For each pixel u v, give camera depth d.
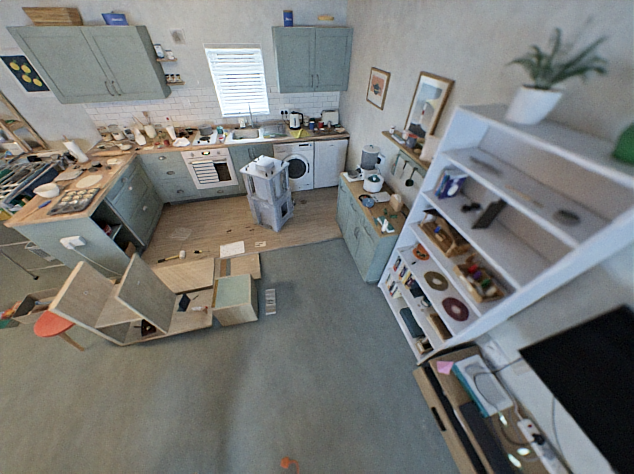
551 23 0.891
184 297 1.956
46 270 2.424
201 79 2.748
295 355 1.855
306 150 3.135
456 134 1.179
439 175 1.371
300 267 2.517
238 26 2.491
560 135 0.812
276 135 3.051
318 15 2.590
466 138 1.215
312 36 2.468
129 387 1.669
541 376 1.036
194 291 2.220
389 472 1.373
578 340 0.877
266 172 2.422
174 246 2.715
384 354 1.871
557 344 0.952
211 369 1.768
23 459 1.375
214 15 2.382
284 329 2.010
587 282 0.914
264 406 1.604
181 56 2.551
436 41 1.456
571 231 0.766
